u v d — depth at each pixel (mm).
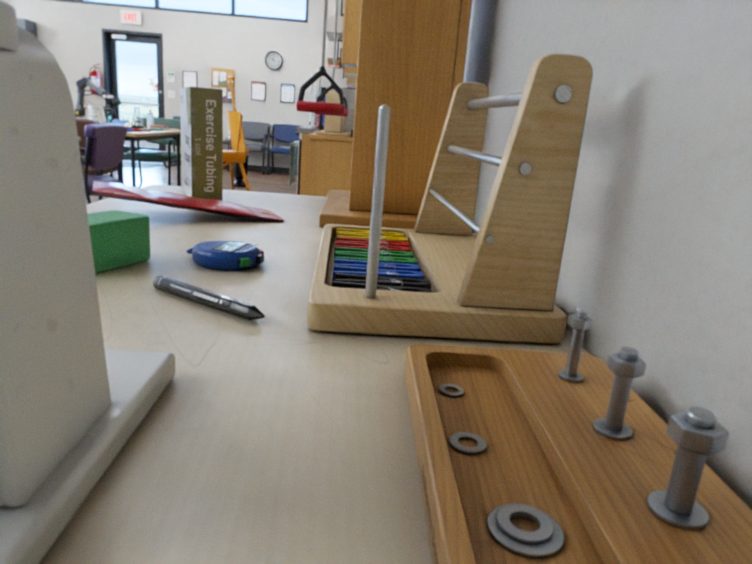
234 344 376
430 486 213
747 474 253
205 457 252
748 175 265
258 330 404
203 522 212
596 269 420
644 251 353
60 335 214
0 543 173
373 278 413
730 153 278
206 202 816
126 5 9368
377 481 244
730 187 277
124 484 230
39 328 199
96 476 223
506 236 402
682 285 311
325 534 211
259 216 804
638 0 381
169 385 314
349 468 252
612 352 387
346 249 586
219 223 775
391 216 818
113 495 223
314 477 244
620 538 189
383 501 232
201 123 901
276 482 238
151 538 202
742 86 273
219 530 209
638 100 373
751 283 258
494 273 409
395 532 215
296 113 9915
